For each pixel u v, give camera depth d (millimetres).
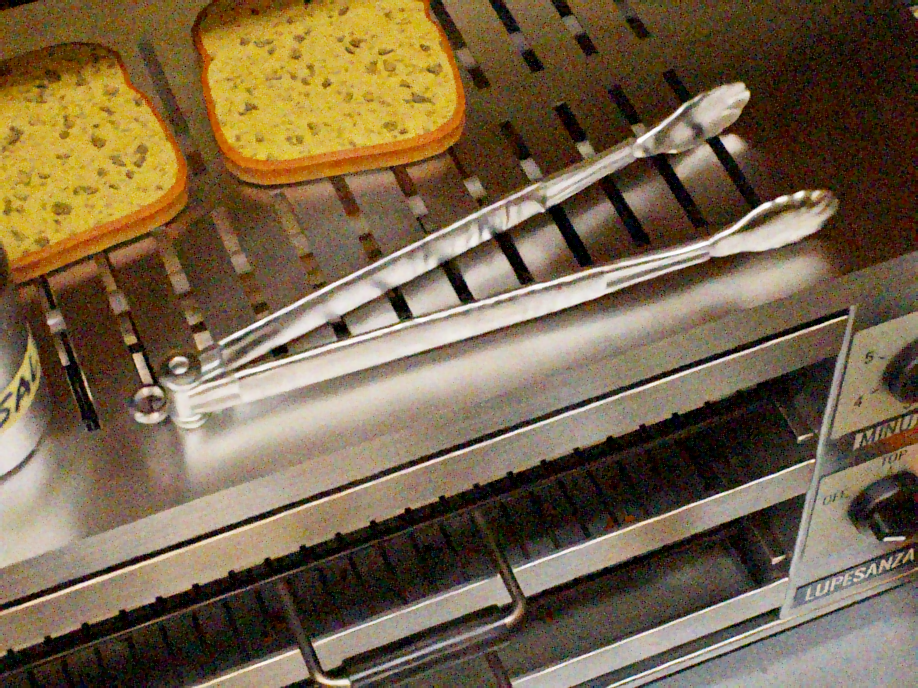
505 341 746
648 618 1002
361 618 1004
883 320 810
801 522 927
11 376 683
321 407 729
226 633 1000
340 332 906
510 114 817
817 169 796
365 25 831
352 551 834
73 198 776
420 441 734
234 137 794
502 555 831
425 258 752
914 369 829
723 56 835
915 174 794
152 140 793
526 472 1056
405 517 968
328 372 725
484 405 733
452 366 740
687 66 832
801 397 875
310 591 1014
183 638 999
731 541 1032
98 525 700
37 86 813
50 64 820
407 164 801
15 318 677
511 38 906
